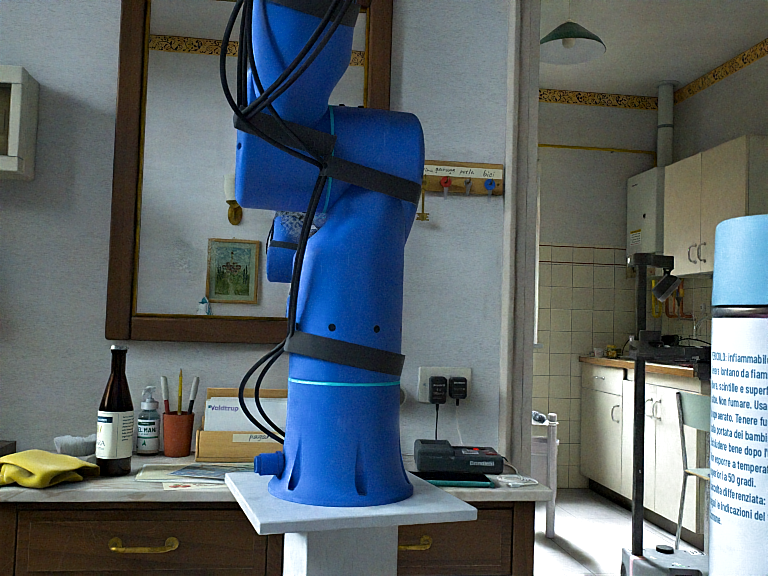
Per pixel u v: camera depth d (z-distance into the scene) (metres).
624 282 5.077
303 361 0.766
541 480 3.833
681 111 4.955
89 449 1.347
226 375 1.559
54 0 1.545
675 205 4.343
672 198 4.380
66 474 1.211
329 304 0.754
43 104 1.533
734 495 0.336
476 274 1.642
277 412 1.474
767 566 0.324
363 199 0.765
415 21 1.648
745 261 0.338
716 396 0.351
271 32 0.713
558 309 5.005
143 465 1.346
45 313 1.516
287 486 0.753
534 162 1.659
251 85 0.750
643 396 3.024
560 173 5.055
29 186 1.522
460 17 1.662
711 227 3.966
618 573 3.255
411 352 1.615
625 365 4.321
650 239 4.687
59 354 1.516
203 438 1.422
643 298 3.044
